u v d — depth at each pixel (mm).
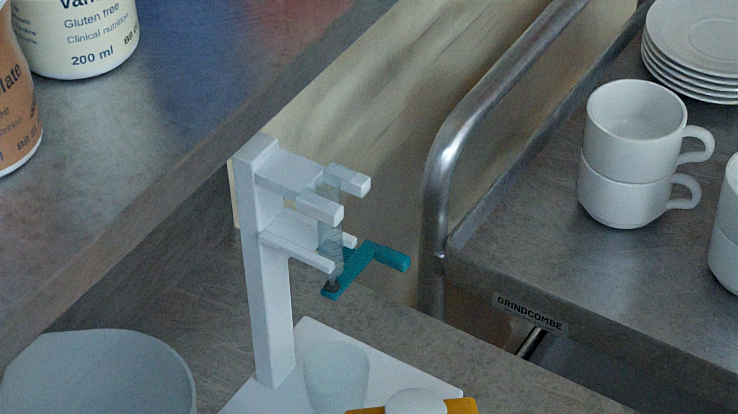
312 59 596
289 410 917
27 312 479
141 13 610
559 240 1117
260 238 819
